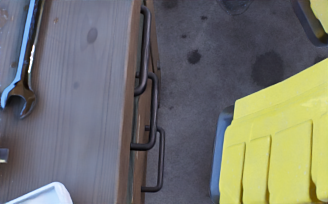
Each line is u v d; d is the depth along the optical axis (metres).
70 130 0.536
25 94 0.545
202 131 1.454
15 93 0.546
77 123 0.538
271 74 1.507
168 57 1.545
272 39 1.550
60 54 0.569
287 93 0.102
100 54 0.567
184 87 1.506
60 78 0.559
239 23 1.576
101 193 0.510
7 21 0.590
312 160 0.089
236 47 1.545
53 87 0.555
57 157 0.526
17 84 0.550
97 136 0.532
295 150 0.093
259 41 1.549
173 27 1.582
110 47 0.569
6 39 0.581
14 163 0.525
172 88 1.507
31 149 0.530
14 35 0.582
